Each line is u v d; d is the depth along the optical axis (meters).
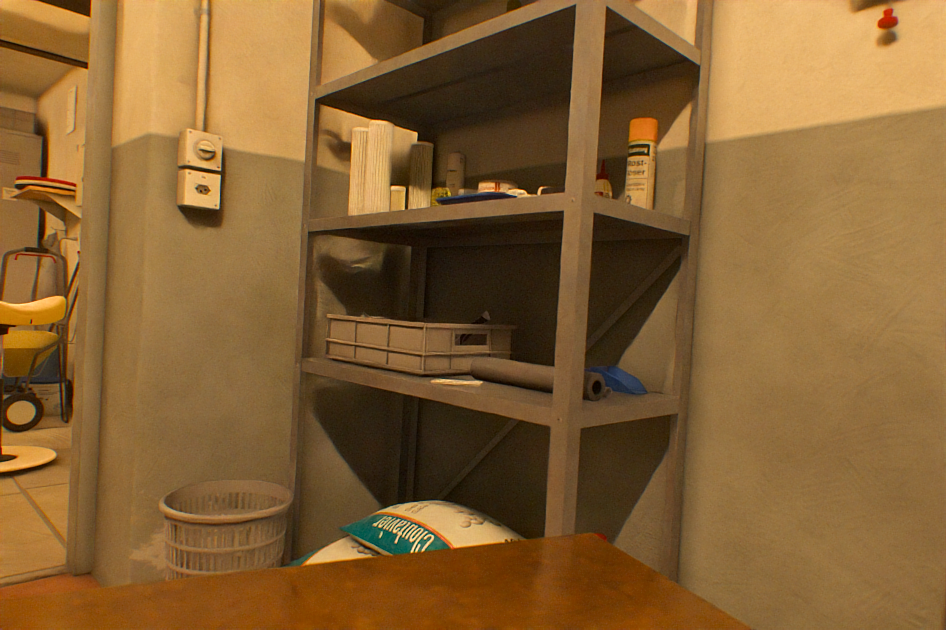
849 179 1.136
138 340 1.528
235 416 1.690
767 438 1.224
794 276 1.198
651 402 1.231
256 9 1.670
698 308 1.330
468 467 1.783
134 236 1.571
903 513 1.065
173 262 1.562
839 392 1.138
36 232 4.816
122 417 1.603
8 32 3.159
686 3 1.366
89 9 2.977
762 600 1.223
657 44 1.270
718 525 1.288
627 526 1.438
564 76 1.473
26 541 1.935
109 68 1.716
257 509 1.620
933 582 1.033
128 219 1.609
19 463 2.625
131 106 1.617
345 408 1.925
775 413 1.214
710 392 1.306
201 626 0.654
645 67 1.392
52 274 4.264
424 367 1.407
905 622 1.058
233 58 1.636
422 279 1.947
